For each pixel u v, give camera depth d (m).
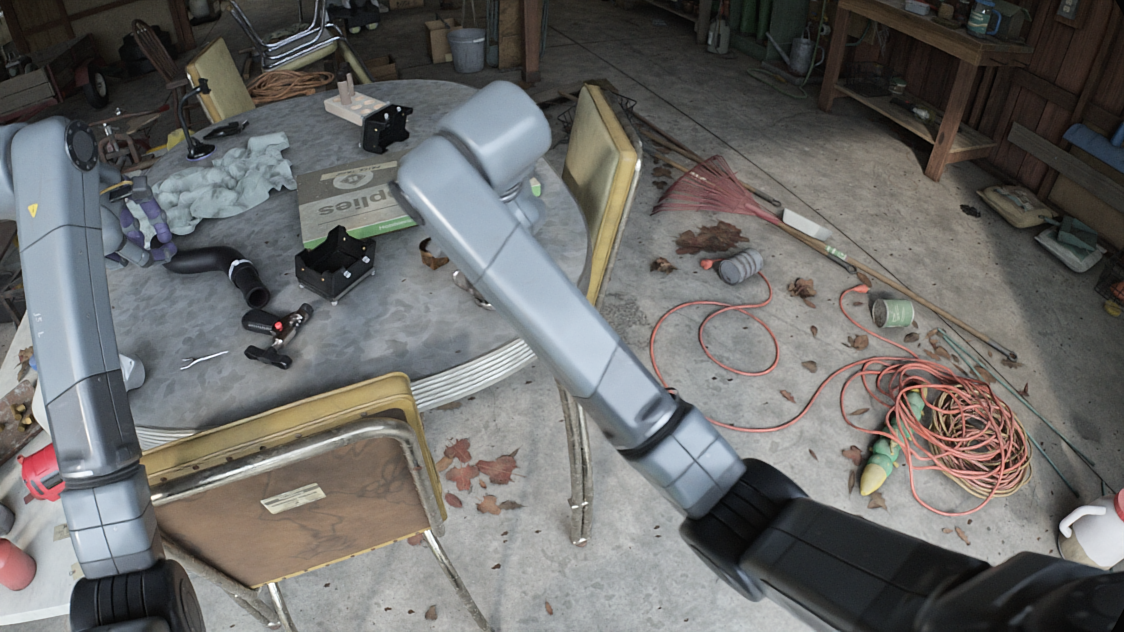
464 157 0.457
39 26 4.282
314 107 1.493
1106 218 2.278
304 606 1.210
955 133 2.551
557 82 3.673
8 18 4.093
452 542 1.356
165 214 0.646
